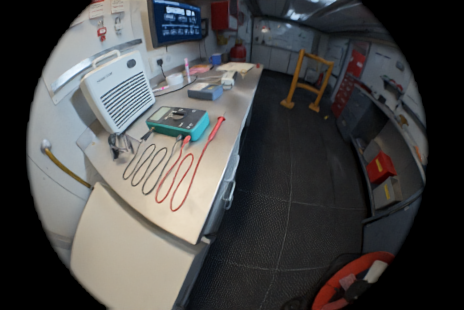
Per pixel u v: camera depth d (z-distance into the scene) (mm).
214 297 381
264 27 2339
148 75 532
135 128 326
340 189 890
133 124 341
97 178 355
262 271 529
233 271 545
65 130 160
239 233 746
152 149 267
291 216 802
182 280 167
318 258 504
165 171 229
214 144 276
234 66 774
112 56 254
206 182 216
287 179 1028
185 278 179
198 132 277
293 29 2050
